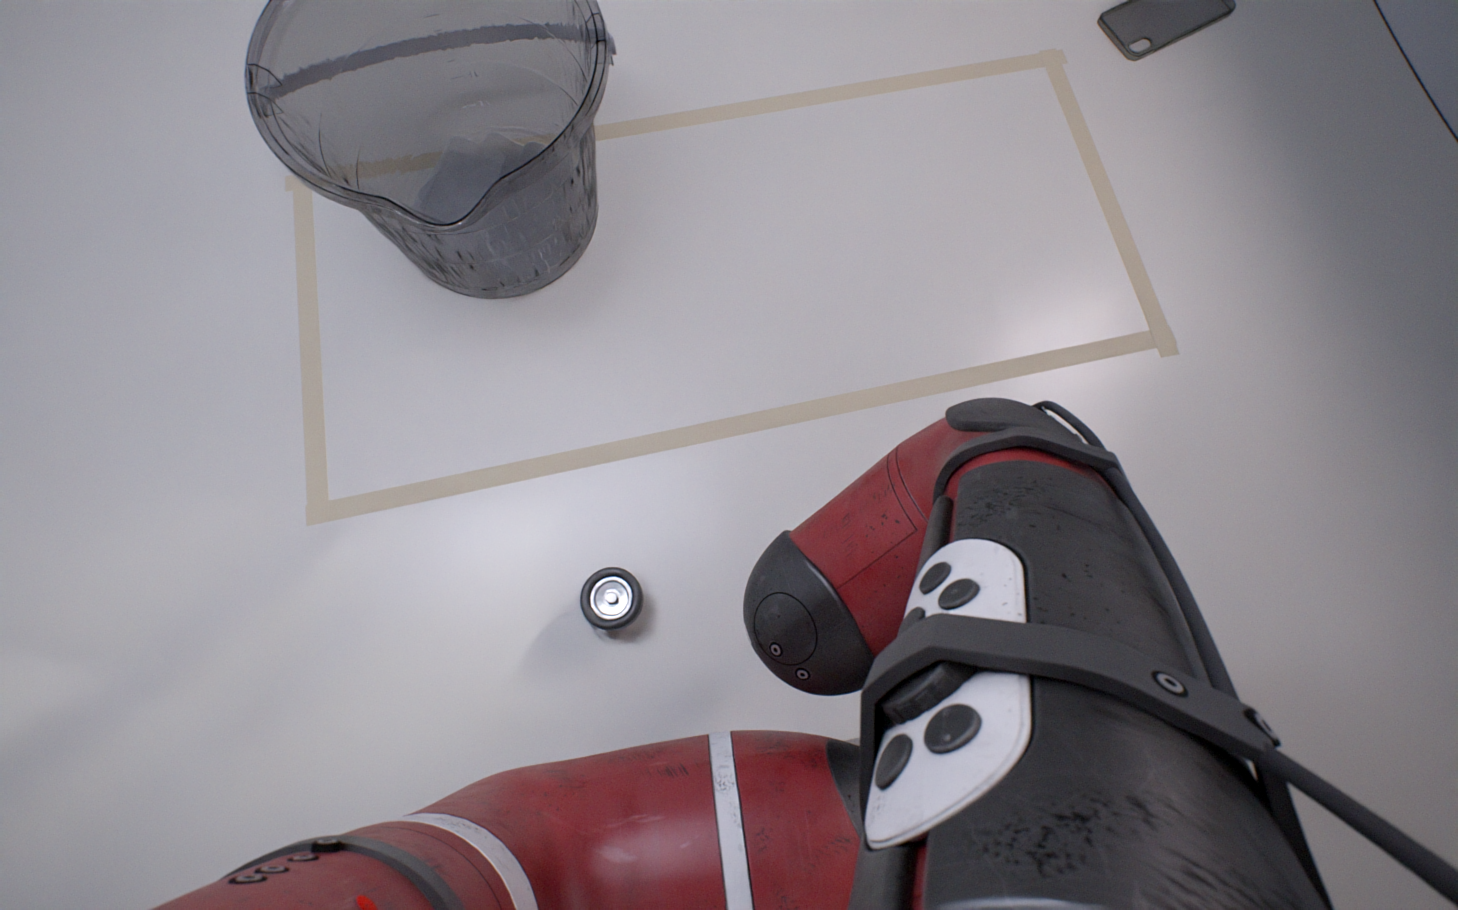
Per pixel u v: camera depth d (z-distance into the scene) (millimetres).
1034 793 155
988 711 179
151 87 1001
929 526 292
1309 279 922
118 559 818
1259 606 806
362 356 889
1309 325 904
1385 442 861
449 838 306
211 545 823
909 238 938
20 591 809
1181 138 983
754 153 975
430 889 250
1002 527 248
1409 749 769
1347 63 1014
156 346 892
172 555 819
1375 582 815
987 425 329
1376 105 995
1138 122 991
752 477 847
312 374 882
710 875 375
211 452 854
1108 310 909
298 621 799
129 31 1026
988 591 219
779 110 994
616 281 920
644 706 775
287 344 893
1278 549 824
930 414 869
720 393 877
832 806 396
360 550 822
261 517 832
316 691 778
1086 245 936
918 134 984
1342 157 973
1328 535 829
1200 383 882
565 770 429
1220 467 852
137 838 741
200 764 758
